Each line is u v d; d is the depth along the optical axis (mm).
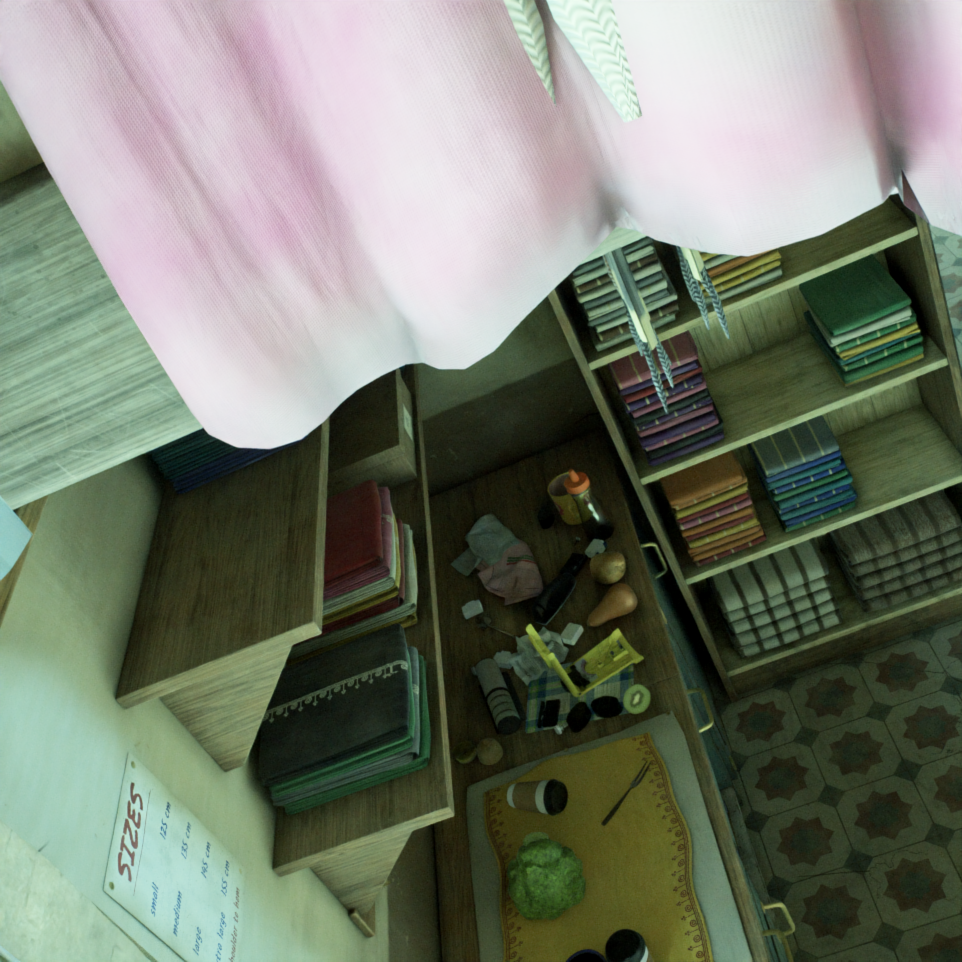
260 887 1589
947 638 3209
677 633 2915
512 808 2280
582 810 2209
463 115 404
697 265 743
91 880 1247
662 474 2860
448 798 1606
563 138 421
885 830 2865
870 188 416
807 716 3205
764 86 383
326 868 1755
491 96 402
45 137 418
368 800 1660
